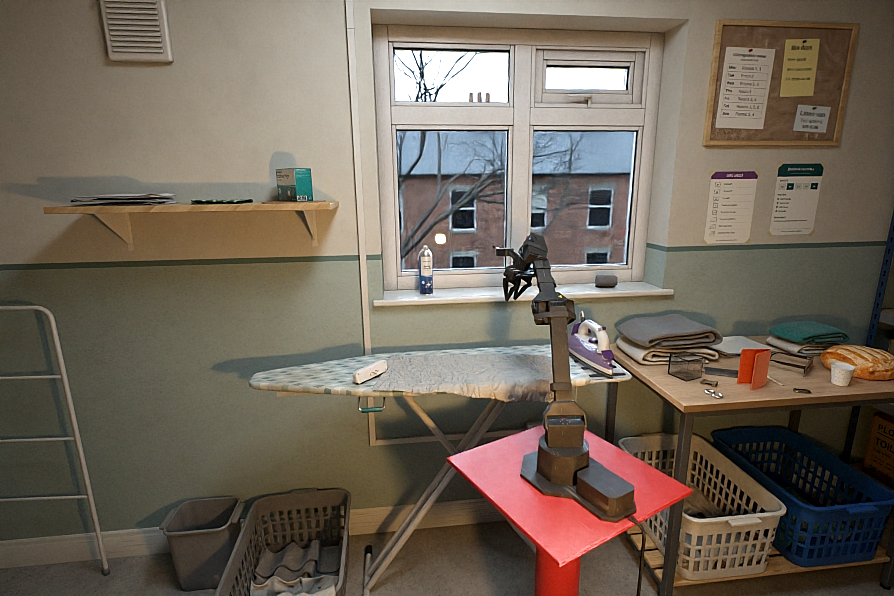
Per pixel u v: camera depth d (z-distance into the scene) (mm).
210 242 1772
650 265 2133
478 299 1927
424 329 1954
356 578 1886
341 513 2096
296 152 1736
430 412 2045
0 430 1838
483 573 1905
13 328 1757
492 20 1790
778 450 2228
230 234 1774
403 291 2040
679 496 1102
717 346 1951
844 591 1804
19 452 1867
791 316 2155
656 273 2087
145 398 1878
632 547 2033
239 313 1846
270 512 2062
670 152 1948
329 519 2022
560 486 1128
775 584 1839
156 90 1634
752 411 1548
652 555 1812
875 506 1683
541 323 1279
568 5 1733
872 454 2253
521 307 1984
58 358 1694
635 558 1973
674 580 1697
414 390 1484
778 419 2280
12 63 1565
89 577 1904
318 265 1841
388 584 1856
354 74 1684
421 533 2127
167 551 2029
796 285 2121
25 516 1931
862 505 1676
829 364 1720
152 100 1640
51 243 1706
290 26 1639
